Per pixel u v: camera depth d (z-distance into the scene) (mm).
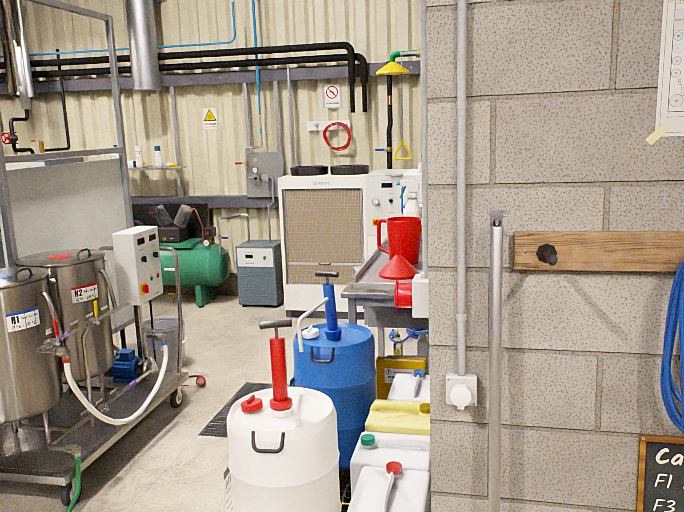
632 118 1433
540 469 1636
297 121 6591
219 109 6744
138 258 3934
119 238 3896
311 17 6357
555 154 1482
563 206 1500
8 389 3099
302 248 5924
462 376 1605
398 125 6357
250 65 6353
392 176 5574
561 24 1427
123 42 6829
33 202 3949
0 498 3257
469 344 1613
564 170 1484
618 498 1608
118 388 3756
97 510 3116
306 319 6010
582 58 1431
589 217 1493
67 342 3549
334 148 6430
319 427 2146
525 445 1633
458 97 1482
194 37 6650
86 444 3341
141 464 3522
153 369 4066
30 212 3924
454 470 1687
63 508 3145
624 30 1403
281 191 5840
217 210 6929
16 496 3268
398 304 1728
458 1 1442
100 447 3308
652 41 1395
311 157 6602
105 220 4686
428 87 1513
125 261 3918
